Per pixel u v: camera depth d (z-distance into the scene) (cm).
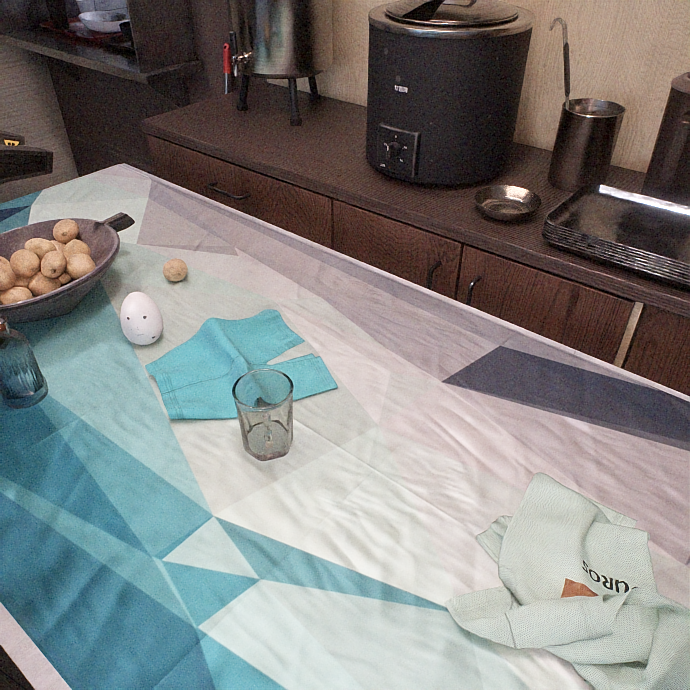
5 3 244.6
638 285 103.3
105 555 73.0
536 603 65.0
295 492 80.2
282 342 104.9
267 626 66.2
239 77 208.5
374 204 131.0
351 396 94.6
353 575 70.8
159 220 141.5
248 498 79.4
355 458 84.7
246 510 78.0
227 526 76.1
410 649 64.2
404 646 64.5
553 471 82.9
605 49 133.5
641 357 111.4
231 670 62.7
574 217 115.3
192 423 90.1
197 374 97.3
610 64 134.3
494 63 118.7
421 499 79.2
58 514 77.7
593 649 62.1
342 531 75.5
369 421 90.3
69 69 265.3
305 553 73.1
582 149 126.4
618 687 59.4
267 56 155.9
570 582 67.4
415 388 96.0
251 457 84.9
